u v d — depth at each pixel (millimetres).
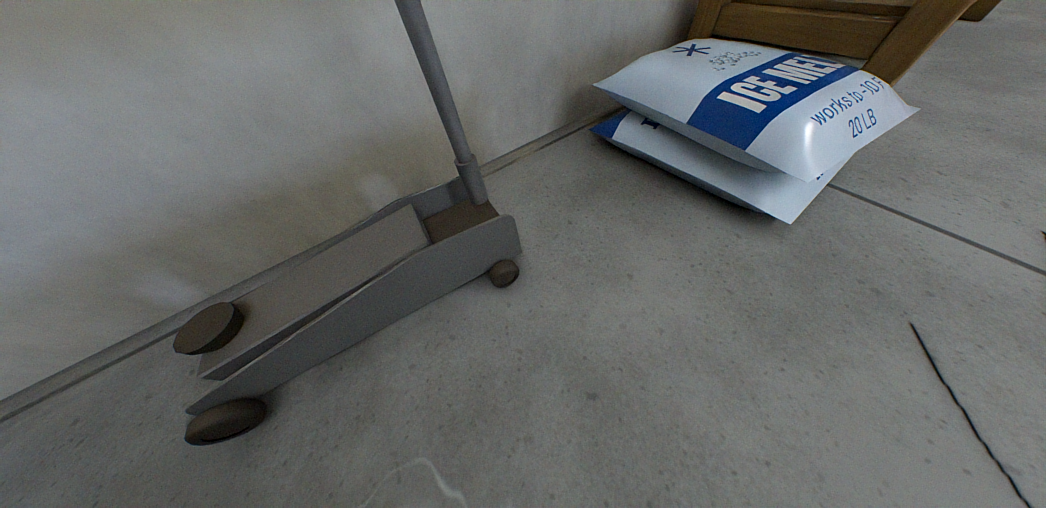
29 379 427
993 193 452
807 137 342
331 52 391
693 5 754
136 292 437
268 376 341
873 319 350
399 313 395
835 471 266
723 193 481
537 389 344
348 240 387
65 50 273
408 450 319
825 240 432
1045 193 441
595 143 685
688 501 265
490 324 407
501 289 444
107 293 417
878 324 345
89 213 354
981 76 686
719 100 405
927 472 258
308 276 361
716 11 670
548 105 684
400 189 595
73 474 343
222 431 318
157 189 377
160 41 303
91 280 396
